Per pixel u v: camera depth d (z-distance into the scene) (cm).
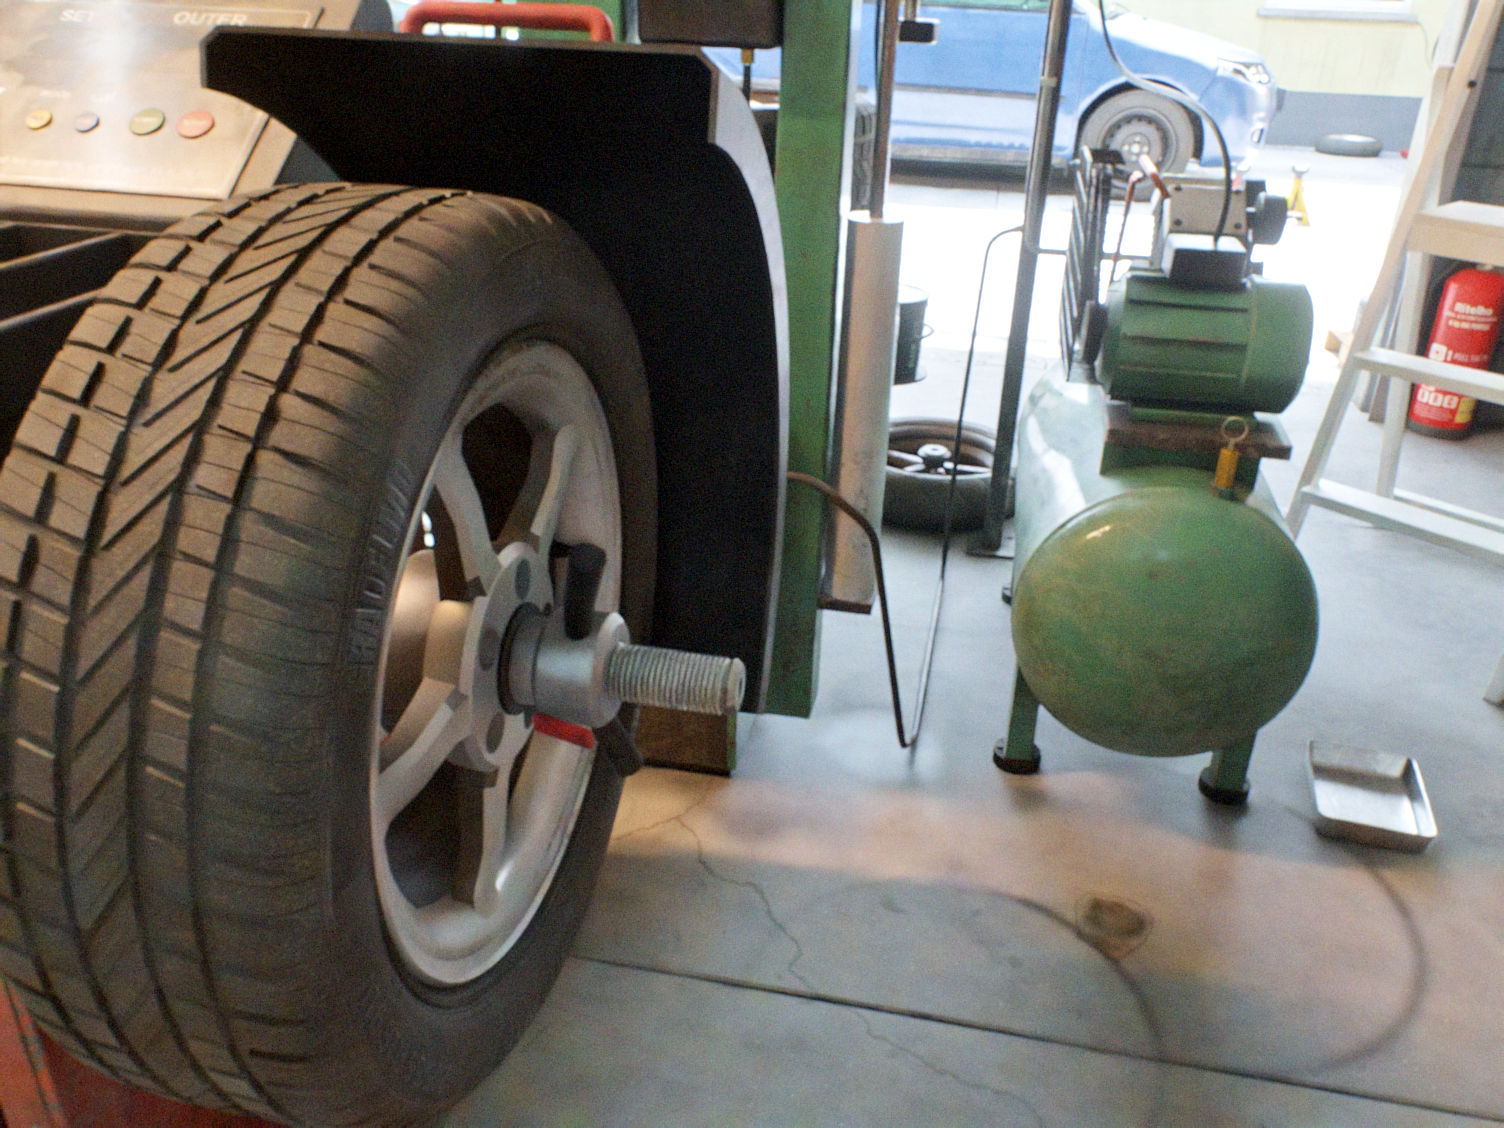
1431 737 191.8
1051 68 205.7
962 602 228.2
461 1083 77.3
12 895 58.3
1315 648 150.5
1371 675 208.7
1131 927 150.8
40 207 95.1
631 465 102.0
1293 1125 125.2
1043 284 474.7
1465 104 296.2
